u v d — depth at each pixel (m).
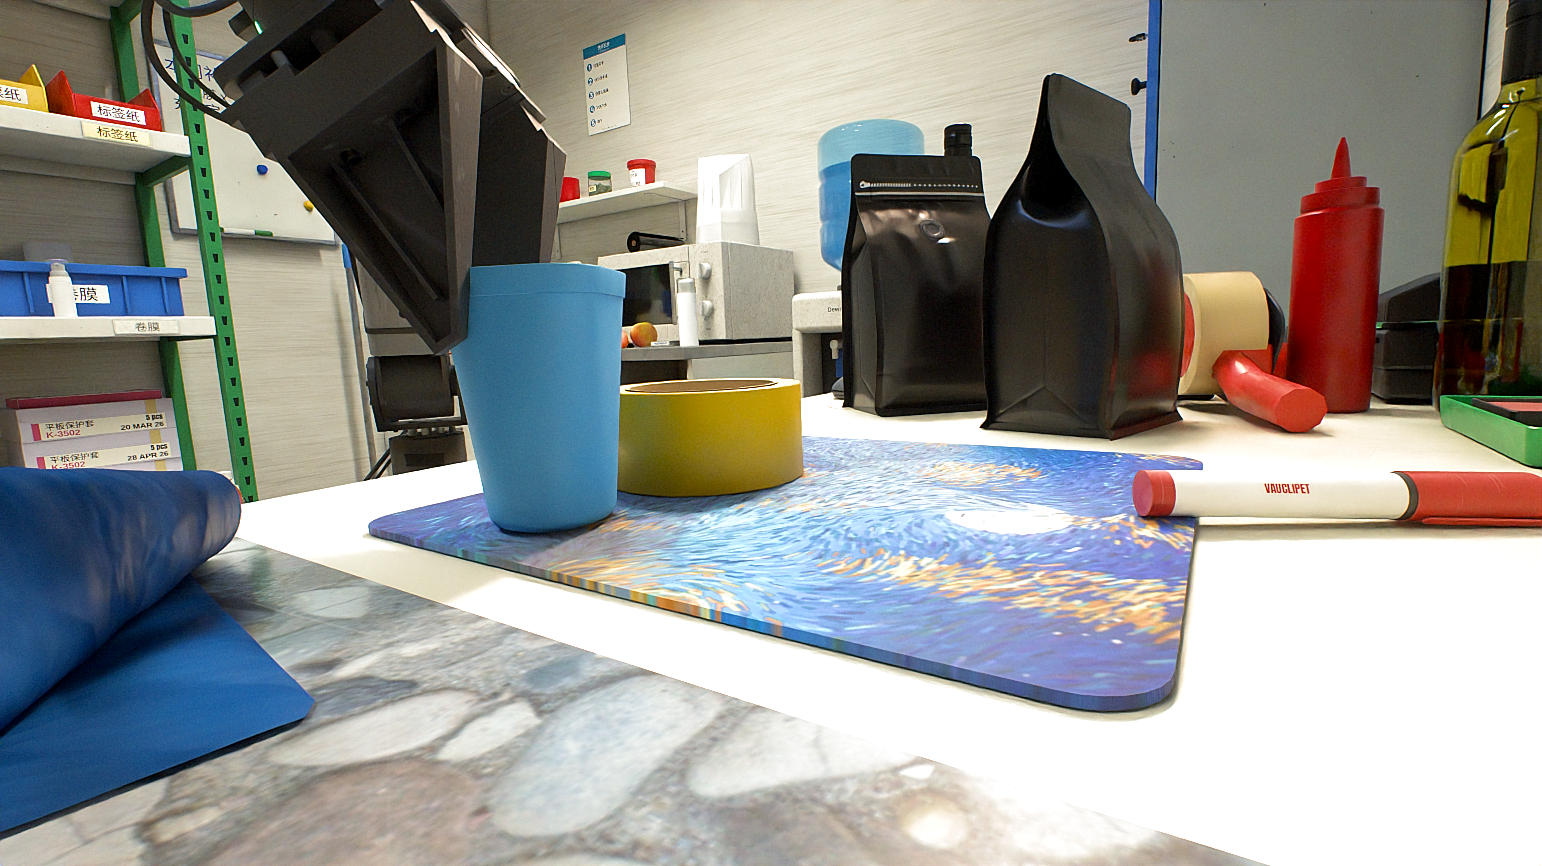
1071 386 0.461
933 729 0.130
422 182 0.227
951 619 0.170
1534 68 0.448
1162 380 0.481
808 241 2.057
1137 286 0.443
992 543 0.229
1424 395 0.549
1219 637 0.163
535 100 2.621
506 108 0.293
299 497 0.366
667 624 0.183
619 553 0.235
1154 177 1.176
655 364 2.308
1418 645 0.154
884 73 1.859
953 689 0.144
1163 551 0.214
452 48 0.211
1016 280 0.481
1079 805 0.108
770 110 2.067
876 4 1.845
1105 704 0.132
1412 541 0.224
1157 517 0.252
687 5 2.180
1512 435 0.334
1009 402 0.498
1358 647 0.155
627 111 2.372
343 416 2.327
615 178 2.450
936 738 0.127
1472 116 0.952
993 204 1.750
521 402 0.246
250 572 0.238
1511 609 0.170
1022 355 0.485
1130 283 0.440
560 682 0.152
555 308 0.240
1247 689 0.139
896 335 0.604
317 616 0.196
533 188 0.296
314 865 0.100
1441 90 0.966
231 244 2.040
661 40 2.255
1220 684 0.142
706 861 0.098
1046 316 0.467
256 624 0.191
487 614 0.195
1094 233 0.439
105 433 1.597
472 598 0.208
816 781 0.115
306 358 2.224
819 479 0.342
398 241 0.231
